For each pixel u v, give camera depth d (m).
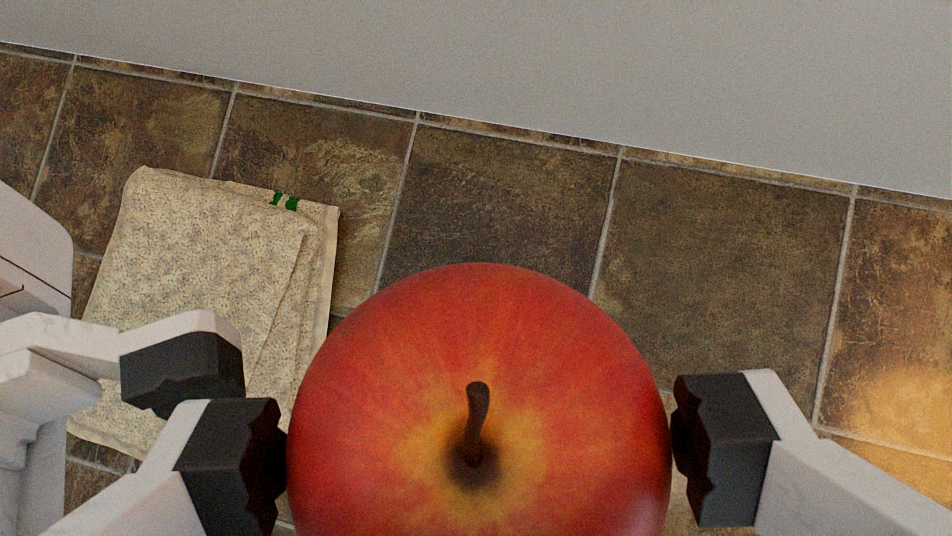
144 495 0.084
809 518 0.084
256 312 0.466
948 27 0.251
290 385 0.464
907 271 0.429
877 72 0.295
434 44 0.375
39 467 0.135
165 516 0.087
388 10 0.346
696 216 0.456
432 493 0.088
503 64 0.381
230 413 0.098
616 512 0.088
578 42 0.332
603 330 0.099
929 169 0.390
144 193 0.483
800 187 0.447
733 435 0.087
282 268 0.466
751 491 0.091
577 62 0.356
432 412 0.090
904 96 0.311
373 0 0.338
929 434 0.413
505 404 0.090
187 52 0.491
